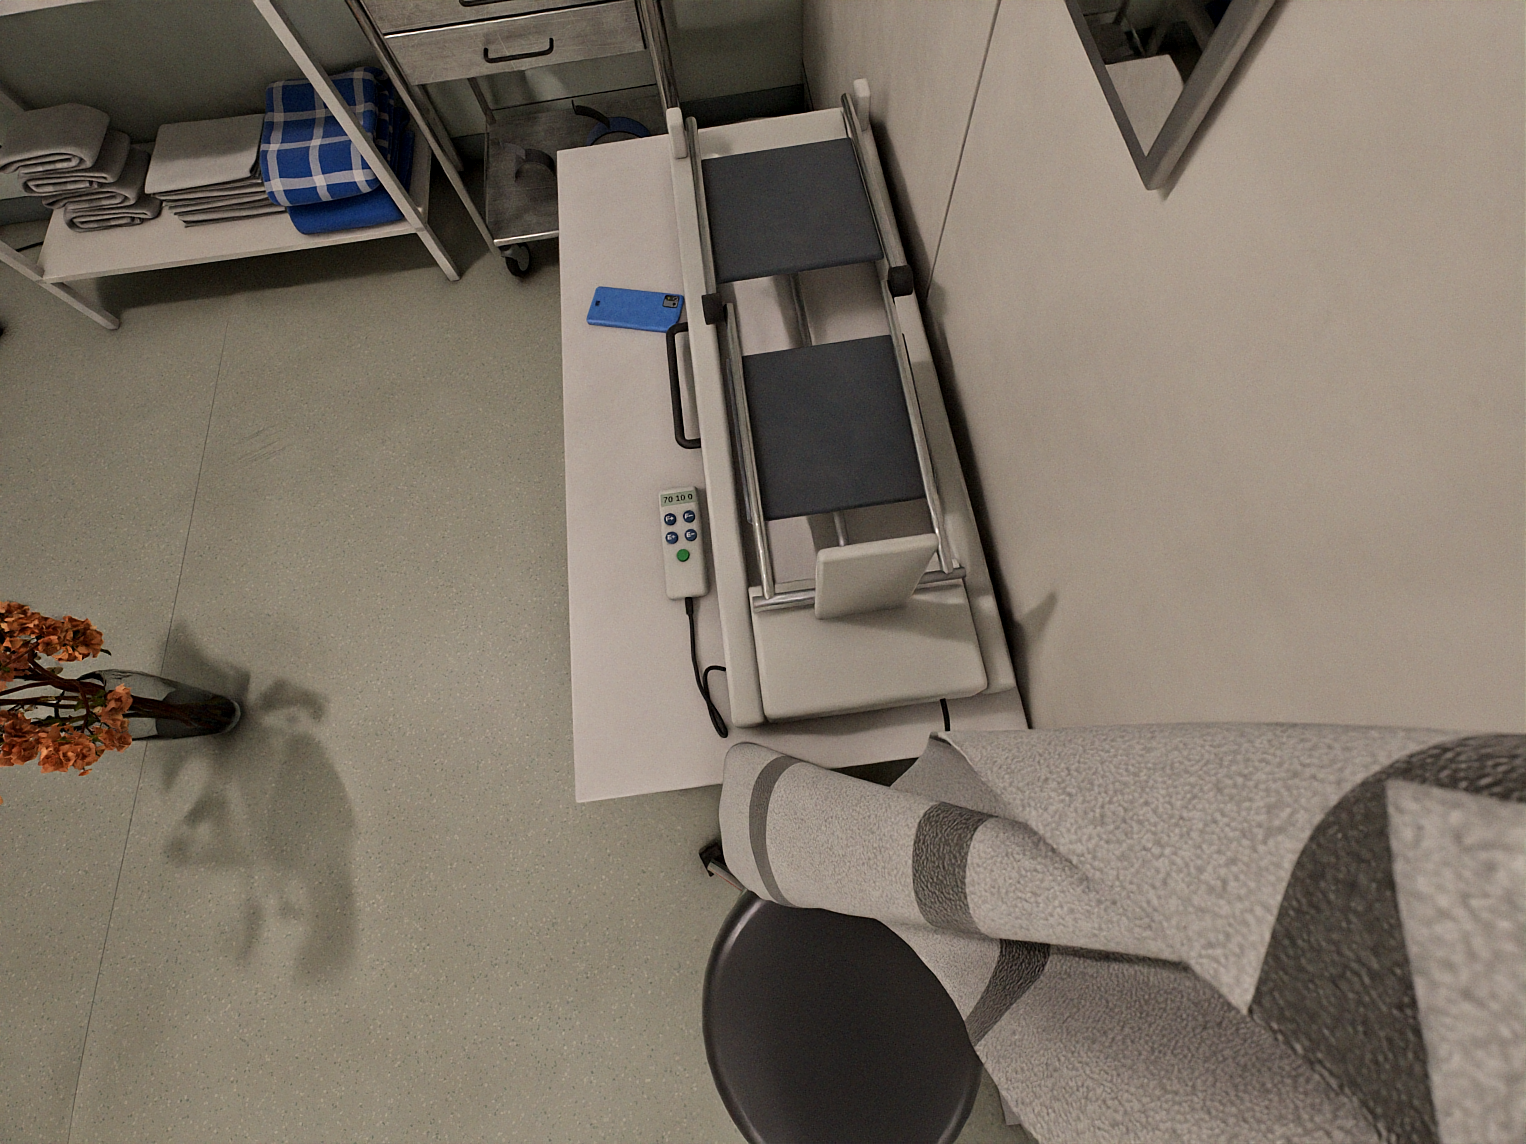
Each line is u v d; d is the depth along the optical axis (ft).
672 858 4.487
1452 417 0.939
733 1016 2.723
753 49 6.256
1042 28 1.889
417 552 5.402
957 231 2.809
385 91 5.782
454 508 5.518
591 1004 4.223
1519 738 0.605
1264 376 1.258
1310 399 1.163
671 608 2.994
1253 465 1.316
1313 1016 0.638
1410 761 0.640
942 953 1.710
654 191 3.873
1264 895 0.681
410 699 4.984
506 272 6.360
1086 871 0.858
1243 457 1.340
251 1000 4.363
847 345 2.954
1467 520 0.939
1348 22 1.013
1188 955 0.728
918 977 2.722
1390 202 0.984
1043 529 2.369
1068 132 1.825
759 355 2.965
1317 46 1.067
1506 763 0.582
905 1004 2.689
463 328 6.162
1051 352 2.111
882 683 2.579
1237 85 1.231
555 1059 4.135
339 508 5.590
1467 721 0.980
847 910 1.653
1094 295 1.809
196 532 5.599
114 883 4.672
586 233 3.796
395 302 6.323
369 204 5.597
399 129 5.953
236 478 5.759
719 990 2.762
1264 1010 0.668
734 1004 2.737
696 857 4.480
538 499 5.496
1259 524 1.323
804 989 2.729
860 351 2.943
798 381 2.920
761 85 6.582
